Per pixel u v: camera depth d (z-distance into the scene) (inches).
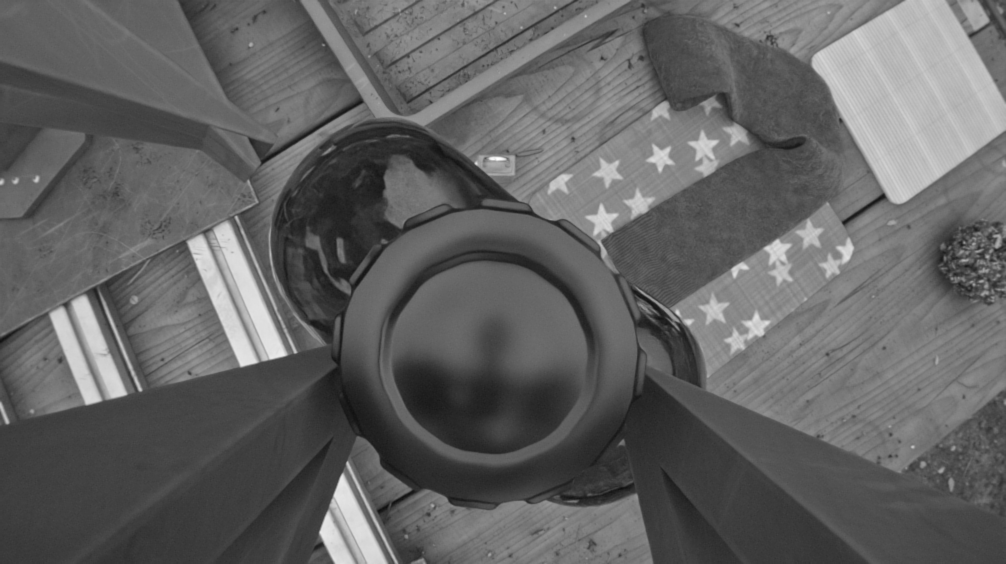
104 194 19.69
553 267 2.52
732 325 21.63
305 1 19.56
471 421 2.51
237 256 19.94
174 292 21.48
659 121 21.73
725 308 21.64
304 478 2.95
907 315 21.79
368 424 2.54
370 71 21.12
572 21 19.65
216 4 21.70
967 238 20.17
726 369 21.67
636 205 21.67
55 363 21.37
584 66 21.81
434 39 21.71
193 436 2.00
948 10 21.89
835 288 21.78
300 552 2.85
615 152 21.69
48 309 19.59
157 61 3.14
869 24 21.83
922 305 21.81
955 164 21.77
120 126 3.56
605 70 21.82
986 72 21.87
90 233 19.66
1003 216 21.92
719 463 2.55
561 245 2.53
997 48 22.06
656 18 21.88
